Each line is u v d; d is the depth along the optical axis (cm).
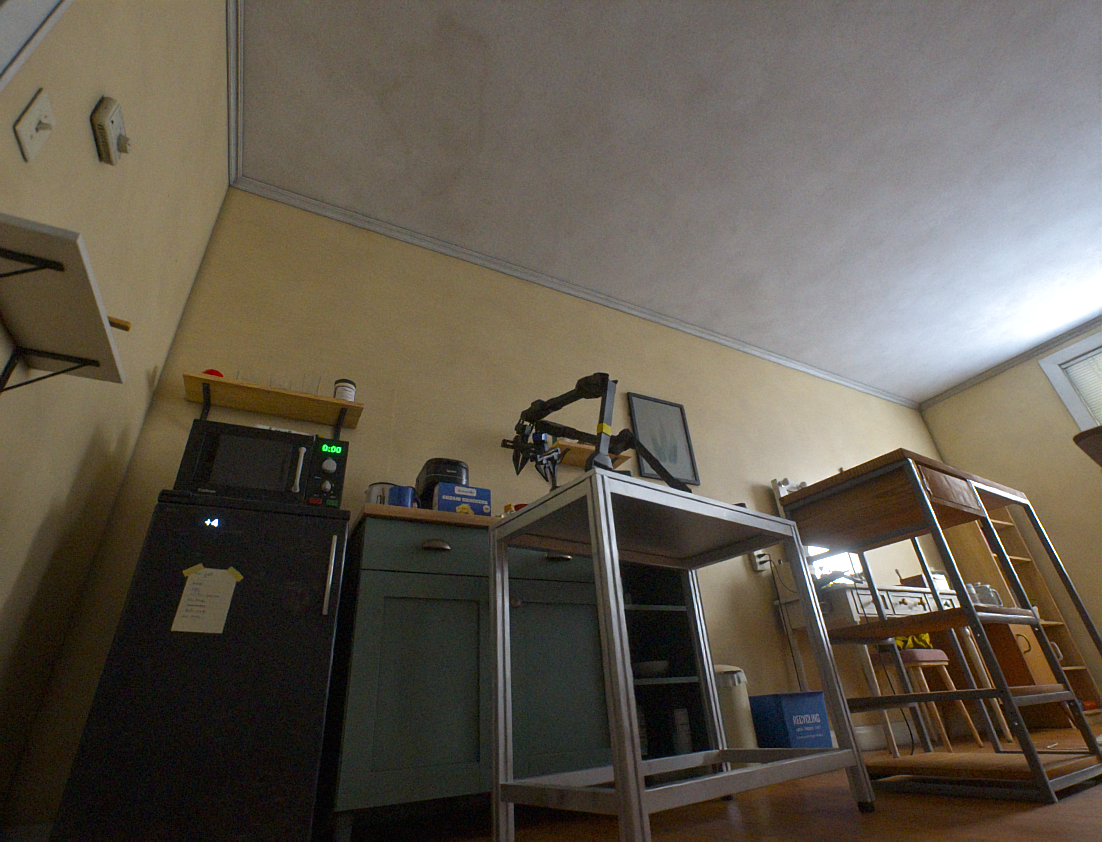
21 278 84.4
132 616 120.5
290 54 207.7
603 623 109.3
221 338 215.6
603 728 161.7
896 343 406.9
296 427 213.5
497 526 152.8
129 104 126.0
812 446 383.3
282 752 121.9
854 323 381.9
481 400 263.0
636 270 323.5
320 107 226.2
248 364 215.9
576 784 135.2
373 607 146.2
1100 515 376.0
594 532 118.6
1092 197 293.9
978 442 451.2
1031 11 209.9
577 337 317.1
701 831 126.4
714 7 202.3
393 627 147.0
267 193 257.9
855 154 261.5
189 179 186.0
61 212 105.0
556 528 157.4
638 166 261.0
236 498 143.0
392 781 129.9
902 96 237.2
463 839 136.7
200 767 114.3
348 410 211.5
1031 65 228.6
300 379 223.6
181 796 110.9
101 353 101.8
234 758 117.5
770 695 215.5
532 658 161.4
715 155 257.9
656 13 203.0
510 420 265.7
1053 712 327.2
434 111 231.0
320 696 130.3
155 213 158.4
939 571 388.1
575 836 131.0
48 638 141.1
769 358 408.3
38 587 128.6
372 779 128.2
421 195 267.9
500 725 129.5
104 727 110.3
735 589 284.7
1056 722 325.3
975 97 239.7
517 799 117.2
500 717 130.4
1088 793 136.3
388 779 129.7
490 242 297.6
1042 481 408.1
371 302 258.7
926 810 131.2
